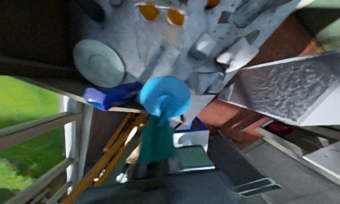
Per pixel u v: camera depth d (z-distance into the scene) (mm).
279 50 954
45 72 191
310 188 1161
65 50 225
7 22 140
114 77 267
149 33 218
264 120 1482
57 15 183
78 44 220
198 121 767
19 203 427
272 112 575
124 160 341
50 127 367
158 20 206
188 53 242
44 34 181
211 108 1329
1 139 257
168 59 249
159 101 127
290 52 966
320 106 395
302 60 437
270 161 1600
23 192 457
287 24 843
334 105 394
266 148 1728
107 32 215
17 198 435
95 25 208
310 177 1198
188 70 265
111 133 1140
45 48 192
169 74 270
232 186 876
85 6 167
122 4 191
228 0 192
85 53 233
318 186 1123
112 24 208
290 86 484
